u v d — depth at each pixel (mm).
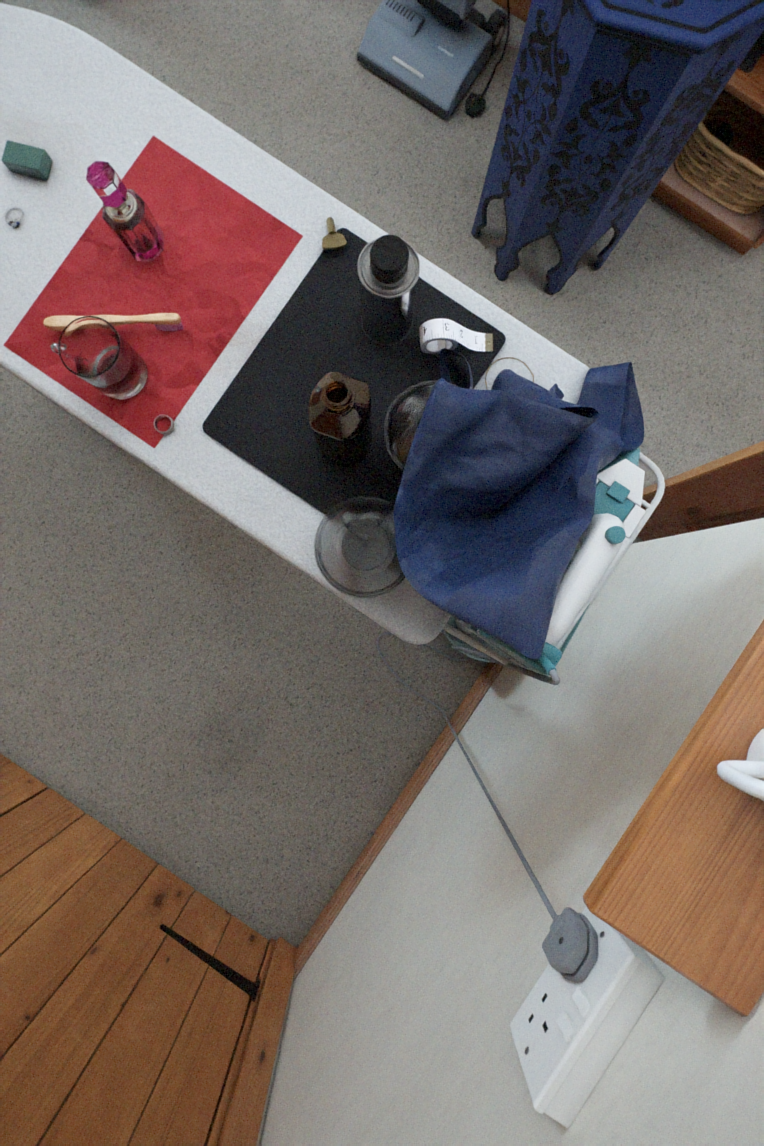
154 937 1234
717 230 1514
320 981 1199
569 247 1330
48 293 632
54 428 1515
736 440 1517
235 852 1477
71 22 1553
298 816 1480
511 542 539
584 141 1042
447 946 799
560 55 938
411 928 946
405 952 910
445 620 624
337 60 1551
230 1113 968
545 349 632
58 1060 894
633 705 745
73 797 1481
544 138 1077
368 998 930
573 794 744
